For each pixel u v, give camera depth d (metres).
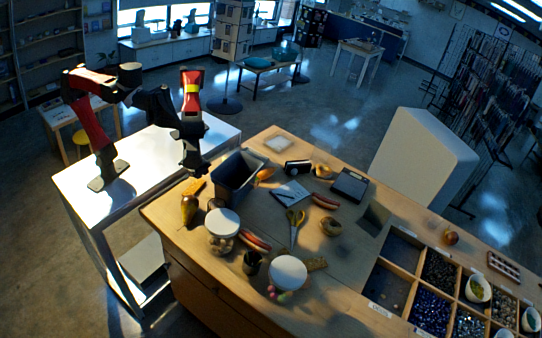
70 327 1.156
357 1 9.173
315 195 1.131
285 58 3.979
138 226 1.861
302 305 0.780
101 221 0.815
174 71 4.135
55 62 2.697
